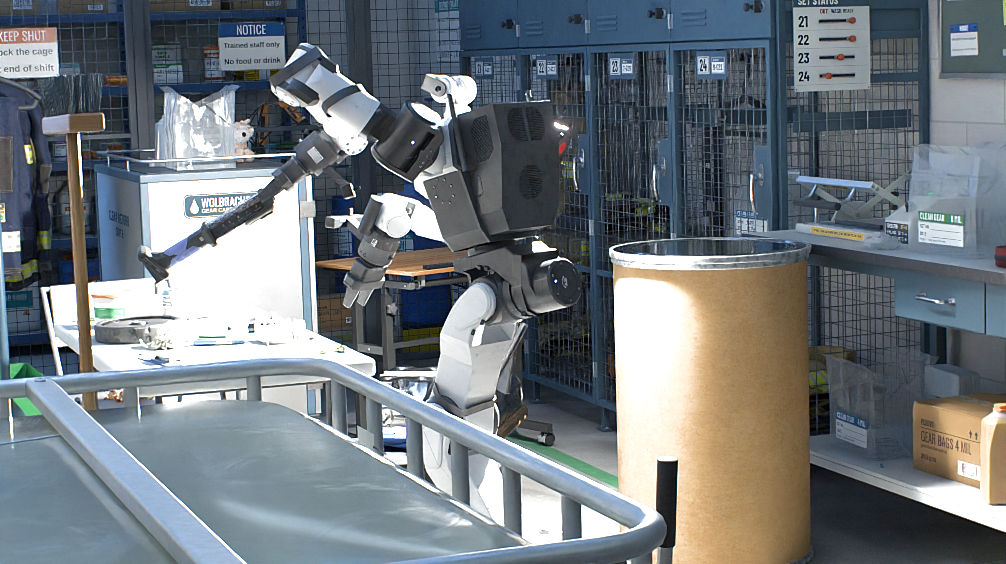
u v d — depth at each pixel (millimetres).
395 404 2037
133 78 8519
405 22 11229
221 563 1376
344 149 4655
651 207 7985
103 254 7679
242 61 8683
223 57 8650
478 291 4564
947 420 5562
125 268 7248
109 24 10621
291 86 4422
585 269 7715
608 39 7368
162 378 2268
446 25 10735
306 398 7145
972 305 5077
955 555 5672
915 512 6211
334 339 10494
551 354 8548
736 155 7013
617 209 7903
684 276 5423
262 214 4689
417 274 6905
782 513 5540
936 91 6397
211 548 1420
